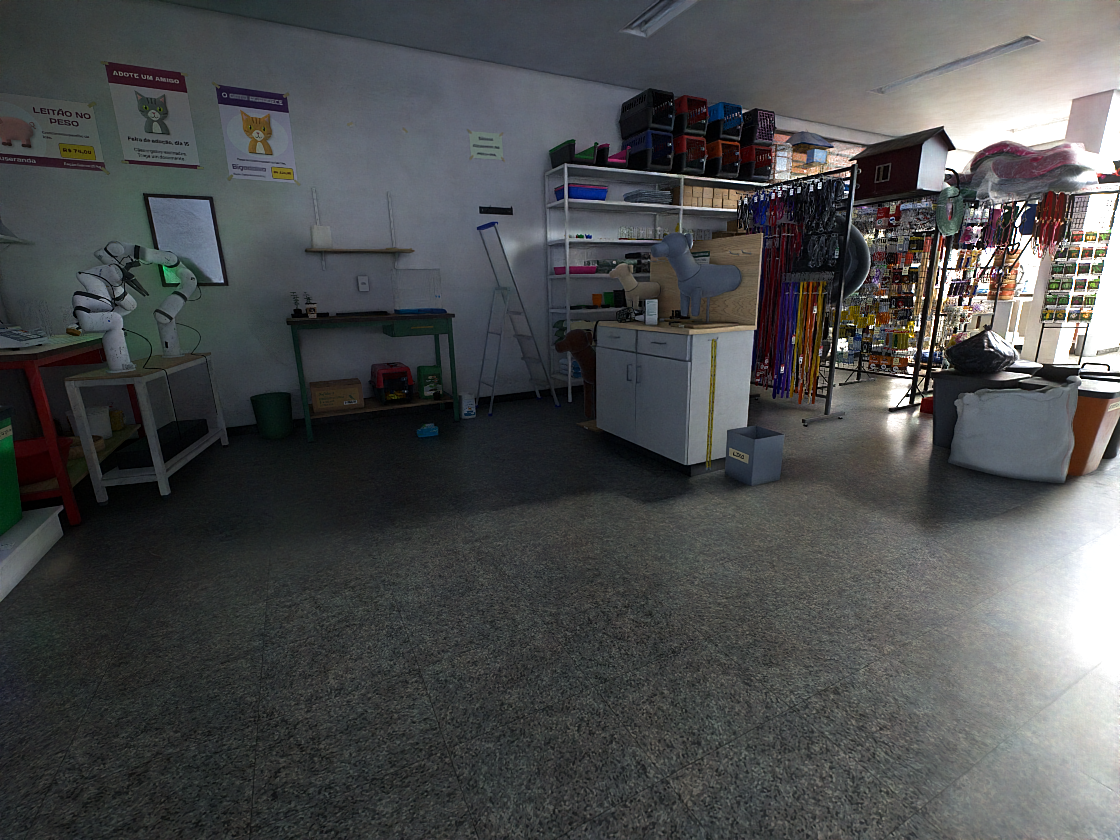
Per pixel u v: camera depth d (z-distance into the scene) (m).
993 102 5.626
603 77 4.720
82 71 3.251
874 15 3.725
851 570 1.981
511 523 2.442
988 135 6.923
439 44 4.017
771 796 1.116
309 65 3.784
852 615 1.714
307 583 1.975
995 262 6.120
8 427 2.195
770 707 1.350
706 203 5.236
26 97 3.163
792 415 4.311
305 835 1.057
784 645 1.580
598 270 4.815
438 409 4.775
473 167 4.472
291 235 3.957
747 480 2.841
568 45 4.081
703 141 4.980
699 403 2.879
